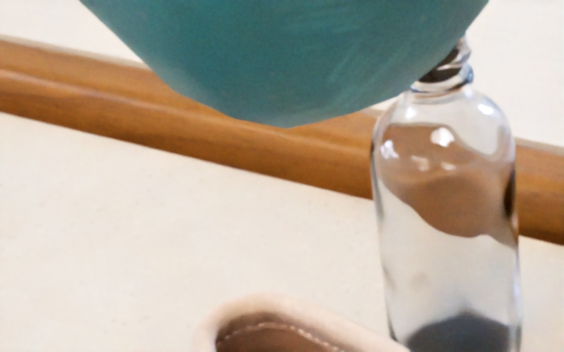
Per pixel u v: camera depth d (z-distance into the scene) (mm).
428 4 67
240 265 483
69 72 584
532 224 480
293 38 66
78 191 535
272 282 473
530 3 575
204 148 549
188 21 66
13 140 573
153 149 553
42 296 485
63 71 585
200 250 494
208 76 68
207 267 485
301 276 473
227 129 539
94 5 71
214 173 532
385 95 73
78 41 605
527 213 479
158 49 69
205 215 511
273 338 358
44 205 531
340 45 67
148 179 535
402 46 68
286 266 479
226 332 349
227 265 484
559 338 430
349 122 521
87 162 551
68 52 604
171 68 70
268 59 67
